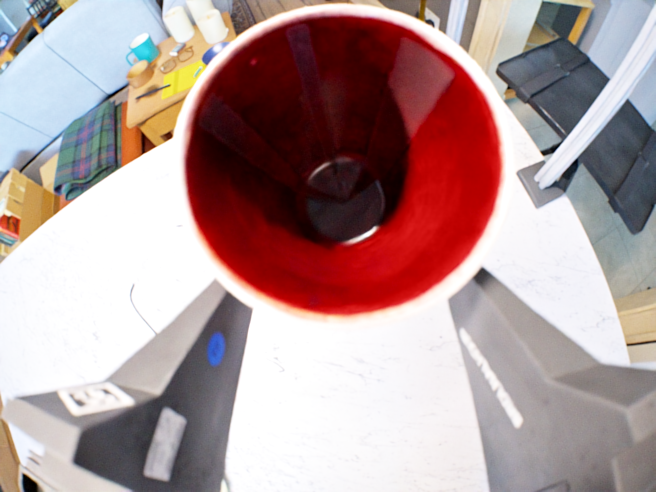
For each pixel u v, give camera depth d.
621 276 1.000
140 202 0.444
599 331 0.318
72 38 0.714
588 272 0.344
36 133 1.034
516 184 0.391
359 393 0.339
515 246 0.368
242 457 0.326
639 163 0.475
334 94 0.102
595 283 0.338
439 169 0.098
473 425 0.312
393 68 0.081
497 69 0.586
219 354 0.074
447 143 0.088
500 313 0.064
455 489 0.288
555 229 0.367
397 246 0.115
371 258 0.122
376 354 0.350
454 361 0.338
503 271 0.361
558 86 0.565
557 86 0.565
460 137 0.079
